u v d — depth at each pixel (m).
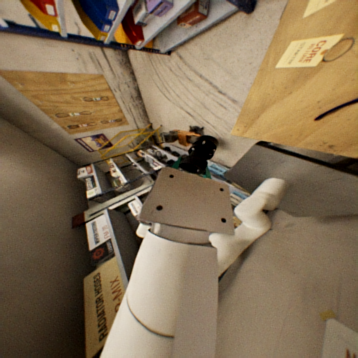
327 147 0.270
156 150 2.298
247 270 0.610
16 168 1.040
